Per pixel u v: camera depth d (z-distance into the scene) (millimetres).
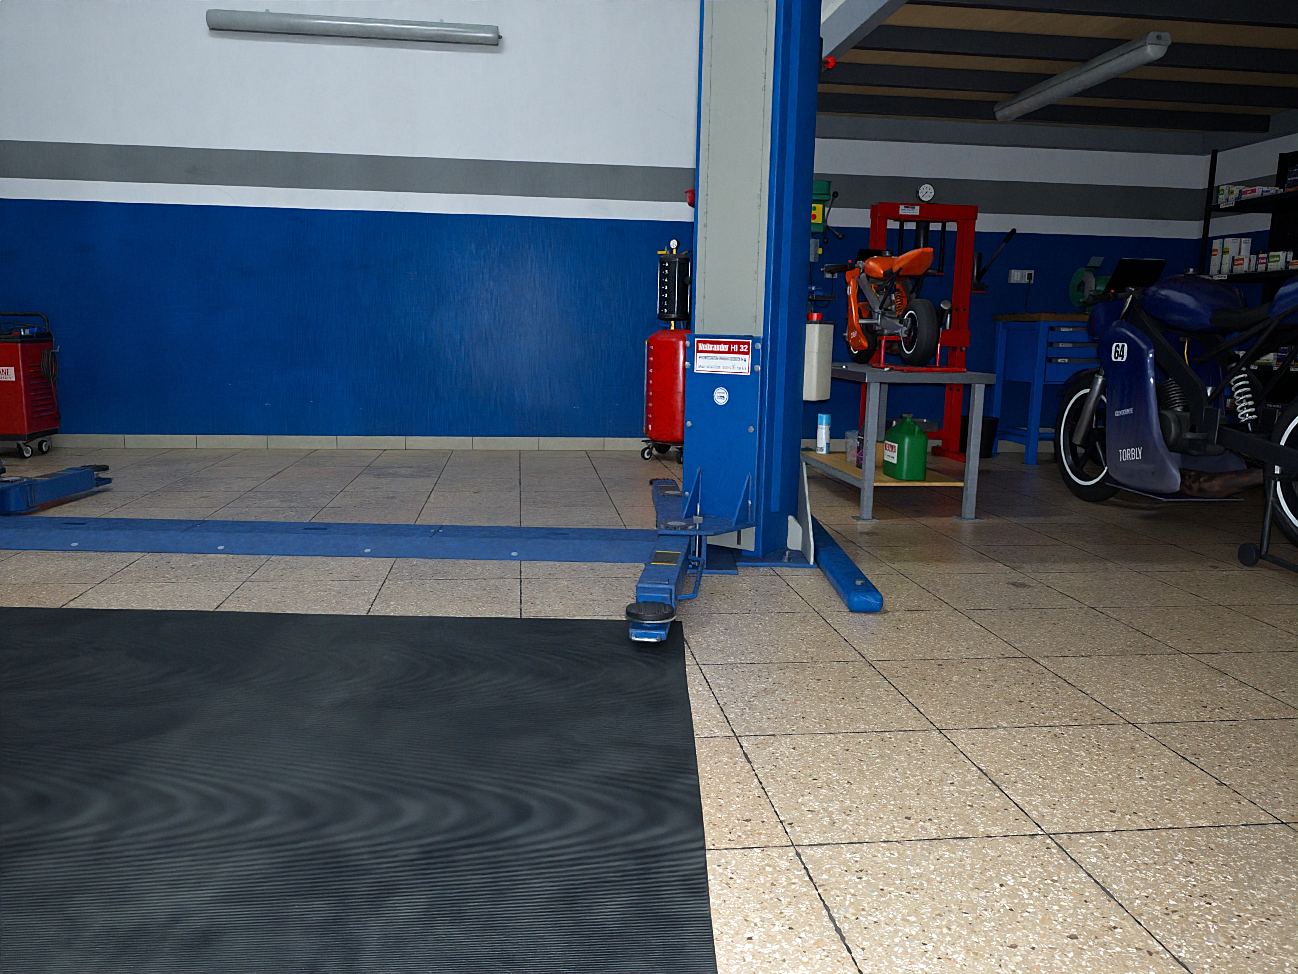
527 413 6023
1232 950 1238
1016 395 6387
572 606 2697
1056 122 5514
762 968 1184
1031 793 1651
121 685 2040
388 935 1226
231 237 5648
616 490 4626
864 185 6039
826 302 6132
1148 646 2450
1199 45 4295
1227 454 3917
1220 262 5534
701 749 1797
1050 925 1283
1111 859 1448
